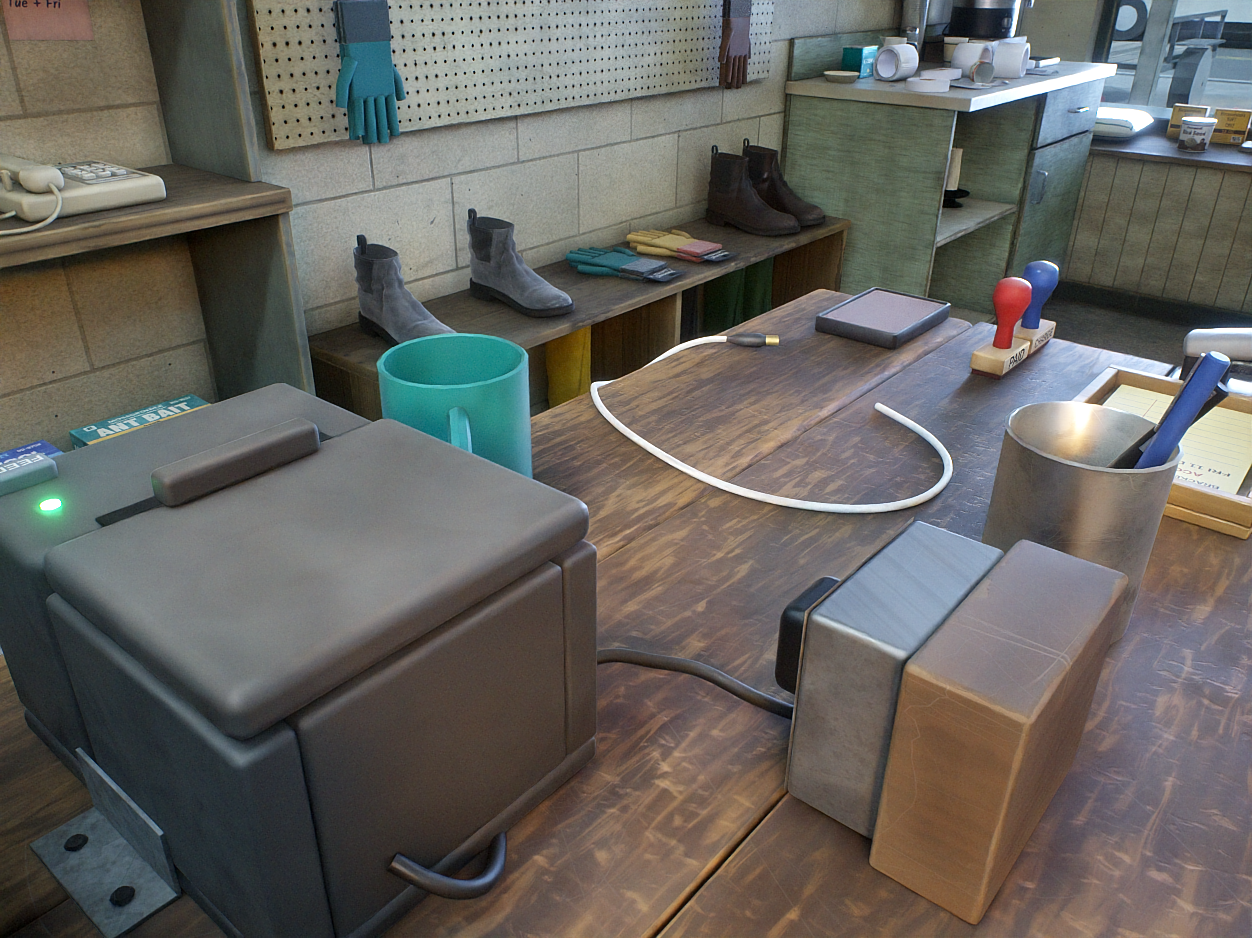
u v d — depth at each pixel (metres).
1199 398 0.401
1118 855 0.349
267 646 0.262
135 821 0.330
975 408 0.696
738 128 2.864
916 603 0.335
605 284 2.270
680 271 2.316
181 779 0.284
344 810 0.284
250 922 0.291
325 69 1.776
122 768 0.324
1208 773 0.385
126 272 1.638
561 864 0.344
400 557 0.301
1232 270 3.594
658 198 2.676
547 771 0.362
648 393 0.715
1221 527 0.545
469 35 1.997
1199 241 3.629
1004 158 3.294
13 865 0.342
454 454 0.363
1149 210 3.699
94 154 1.544
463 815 0.330
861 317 0.832
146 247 1.651
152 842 0.325
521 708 0.337
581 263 2.374
